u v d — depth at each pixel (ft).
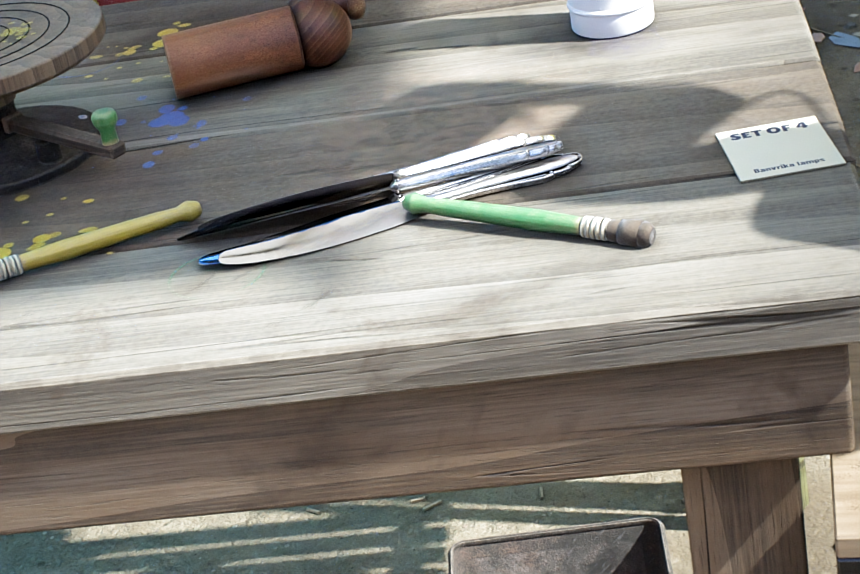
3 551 7.661
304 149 4.305
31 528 3.761
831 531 6.774
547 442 3.544
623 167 3.907
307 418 3.571
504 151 3.998
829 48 10.683
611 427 3.515
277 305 3.645
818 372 3.415
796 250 3.457
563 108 4.239
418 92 4.485
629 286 3.453
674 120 4.069
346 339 3.473
